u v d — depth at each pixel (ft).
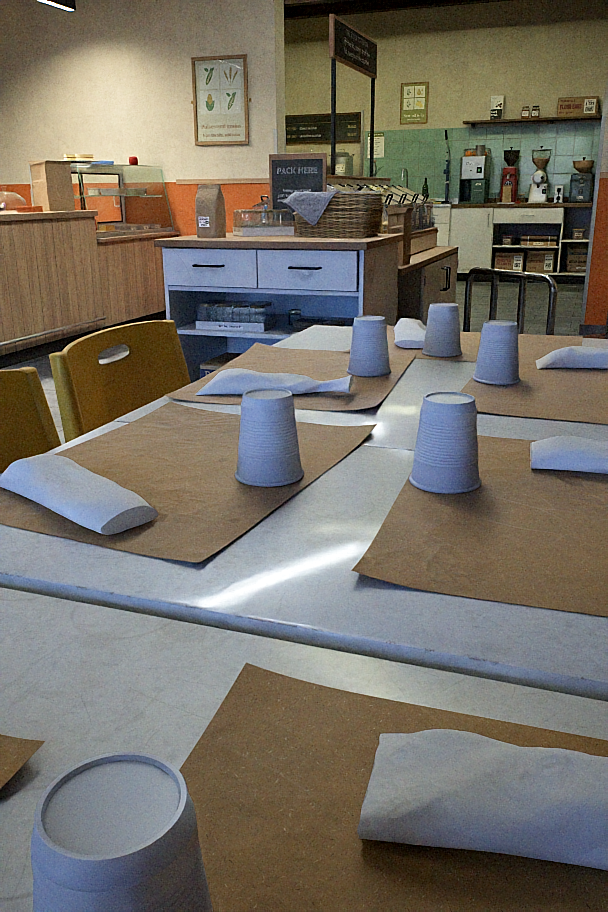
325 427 3.181
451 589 1.879
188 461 2.794
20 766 1.279
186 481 2.602
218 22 19.987
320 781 1.270
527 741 1.359
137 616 1.778
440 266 14.329
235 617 1.783
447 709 1.448
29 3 21.557
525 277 10.855
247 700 1.464
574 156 29.824
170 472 2.688
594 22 28.340
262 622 1.762
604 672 1.555
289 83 32.603
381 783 1.184
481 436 3.042
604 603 1.808
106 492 2.282
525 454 2.833
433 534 2.181
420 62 30.677
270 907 1.048
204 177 21.349
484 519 2.276
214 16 19.976
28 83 22.286
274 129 20.310
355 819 1.192
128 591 1.890
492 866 1.108
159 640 1.682
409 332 4.852
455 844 1.094
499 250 31.238
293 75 32.452
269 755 1.331
